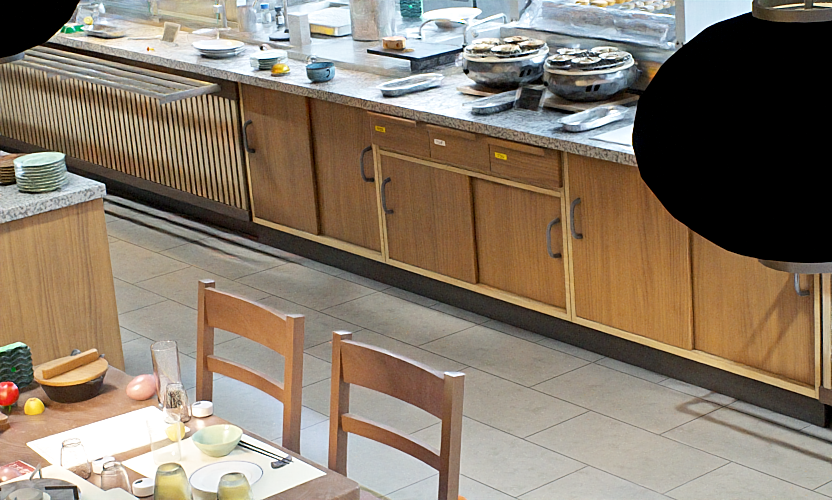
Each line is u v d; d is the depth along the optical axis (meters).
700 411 5.797
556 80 6.442
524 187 6.407
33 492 3.644
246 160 7.813
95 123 8.791
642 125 2.033
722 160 1.916
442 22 7.984
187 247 7.951
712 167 1.925
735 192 1.919
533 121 6.386
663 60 6.492
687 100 1.965
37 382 4.462
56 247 5.679
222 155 7.939
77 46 8.655
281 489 3.757
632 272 6.081
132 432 4.100
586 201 6.173
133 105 8.452
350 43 7.865
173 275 7.582
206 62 7.861
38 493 3.639
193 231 8.181
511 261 6.604
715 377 5.918
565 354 6.368
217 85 7.710
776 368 5.701
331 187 7.396
